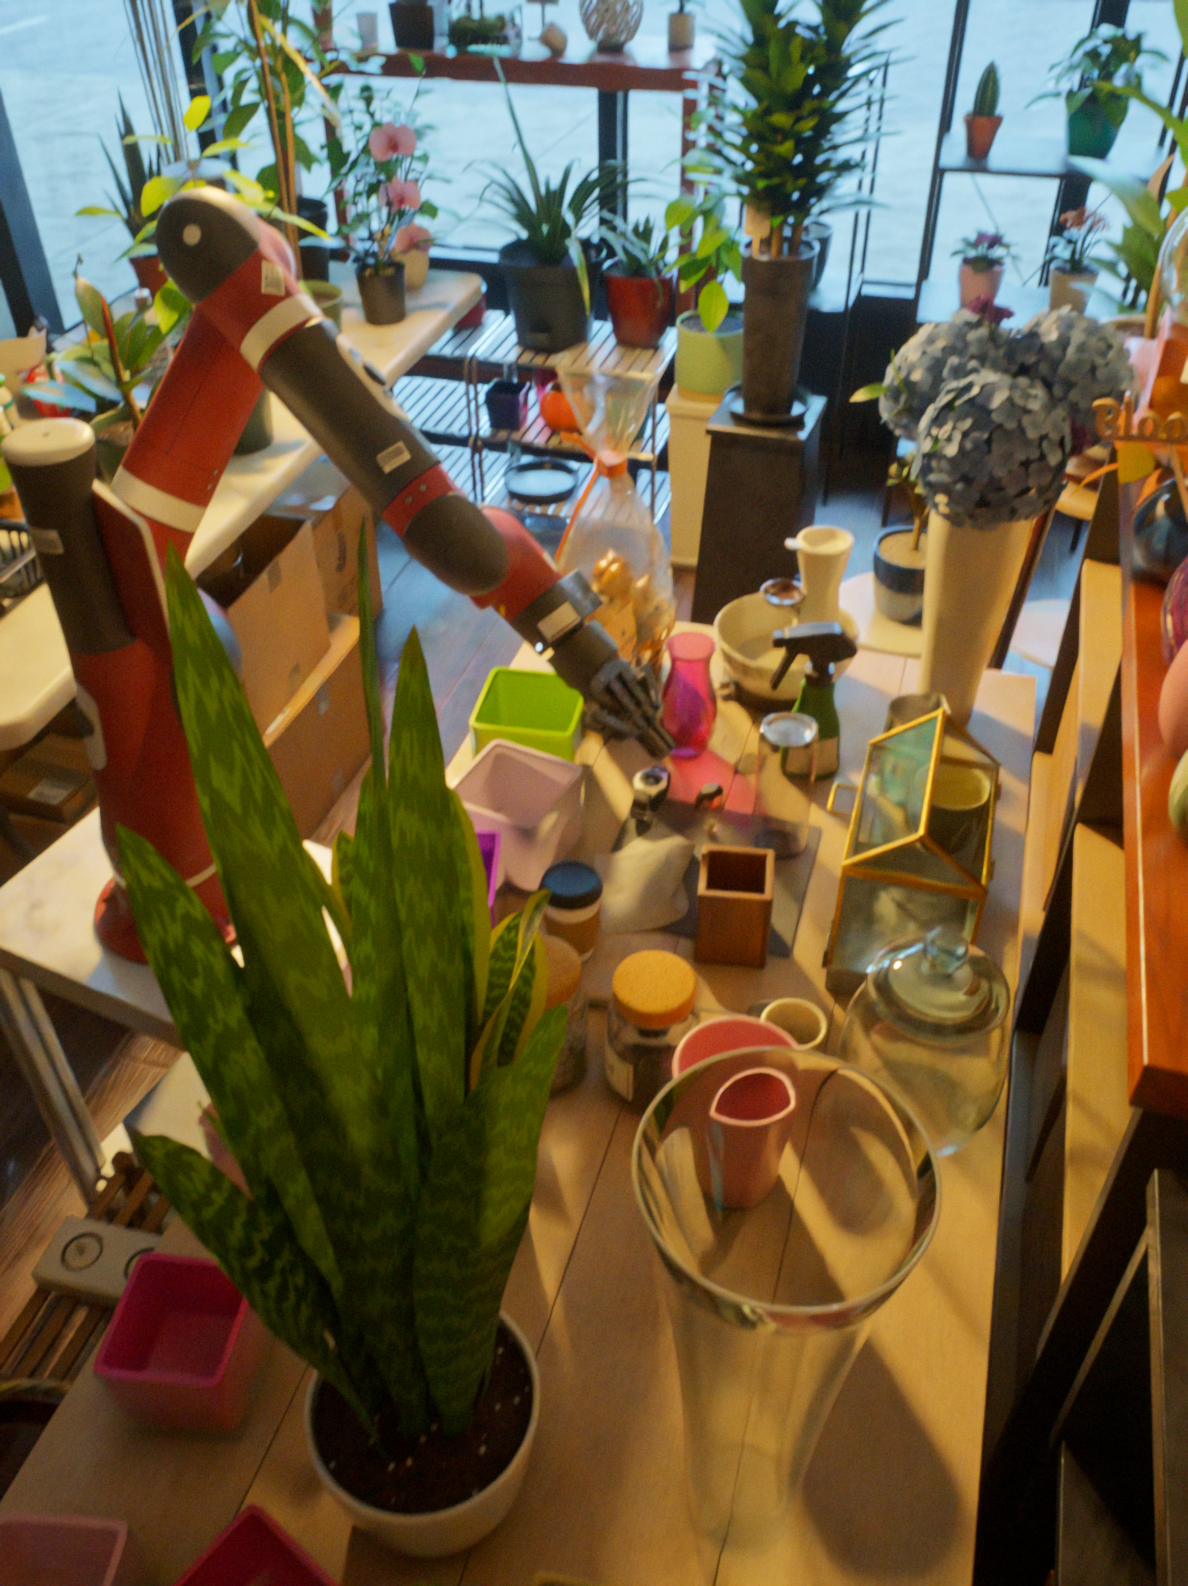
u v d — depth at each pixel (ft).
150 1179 4.874
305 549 8.168
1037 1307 4.248
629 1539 3.127
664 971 3.879
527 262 10.489
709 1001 4.410
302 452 7.805
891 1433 3.308
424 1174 2.652
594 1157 3.946
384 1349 2.624
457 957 2.234
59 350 9.053
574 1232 3.755
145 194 6.843
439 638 10.582
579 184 10.472
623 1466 3.256
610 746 5.489
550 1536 3.135
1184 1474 2.264
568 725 5.395
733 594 9.752
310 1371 3.454
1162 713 3.415
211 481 4.946
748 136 7.940
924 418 4.603
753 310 8.586
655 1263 3.676
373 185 9.354
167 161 11.786
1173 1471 2.268
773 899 4.763
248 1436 3.327
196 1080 6.210
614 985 3.845
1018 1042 5.528
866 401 12.812
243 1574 2.993
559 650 4.786
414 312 9.506
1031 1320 4.317
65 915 5.193
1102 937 4.385
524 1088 1.882
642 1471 3.246
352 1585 3.060
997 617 5.190
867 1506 3.176
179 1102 6.114
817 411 9.170
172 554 1.891
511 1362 3.081
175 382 4.815
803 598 5.460
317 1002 1.881
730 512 9.378
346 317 9.451
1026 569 7.628
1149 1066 2.701
